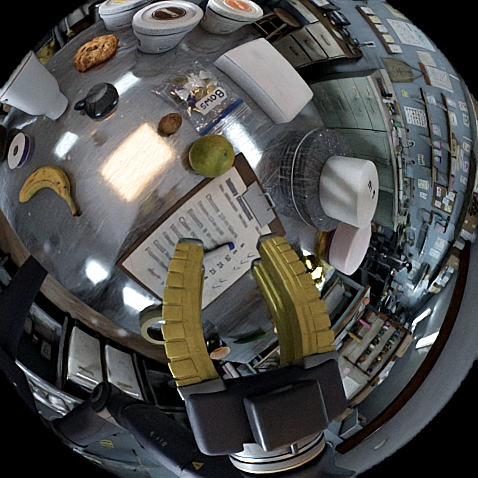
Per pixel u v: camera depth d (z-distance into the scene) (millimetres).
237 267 410
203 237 349
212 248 365
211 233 354
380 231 2236
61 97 91
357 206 281
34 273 326
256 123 326
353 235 460
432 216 1210
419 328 1523
